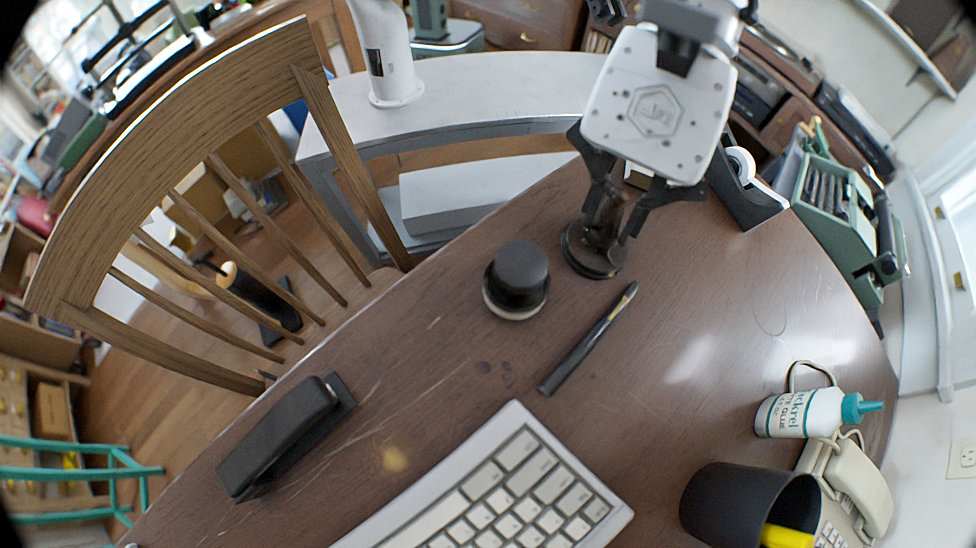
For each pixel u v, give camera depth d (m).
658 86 0.161
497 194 0.900
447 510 0.177
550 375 0.226
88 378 0.694
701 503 0.172
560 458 0.199
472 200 0.888
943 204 0.237
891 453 0.186
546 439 0.202
